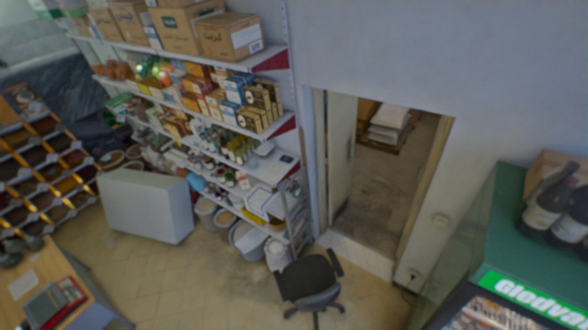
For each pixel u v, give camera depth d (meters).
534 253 0.868
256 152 2.207
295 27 1.490
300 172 2.172
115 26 2.006
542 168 0.964
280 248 2.667
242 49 1.433
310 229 2.818
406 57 1.238
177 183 3.040
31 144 3.101
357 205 3.459
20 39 2.942
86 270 3.110
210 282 2.852
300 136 2.063
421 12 1.092
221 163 2.929
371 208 3.399
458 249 1.330
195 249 3.191
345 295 2.611
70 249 3.368
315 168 2.393
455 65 1.138
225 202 3.108
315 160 2.334
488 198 1.115
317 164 2.366
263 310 2.580
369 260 2.865
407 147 4.259
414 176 3.754
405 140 4.304
